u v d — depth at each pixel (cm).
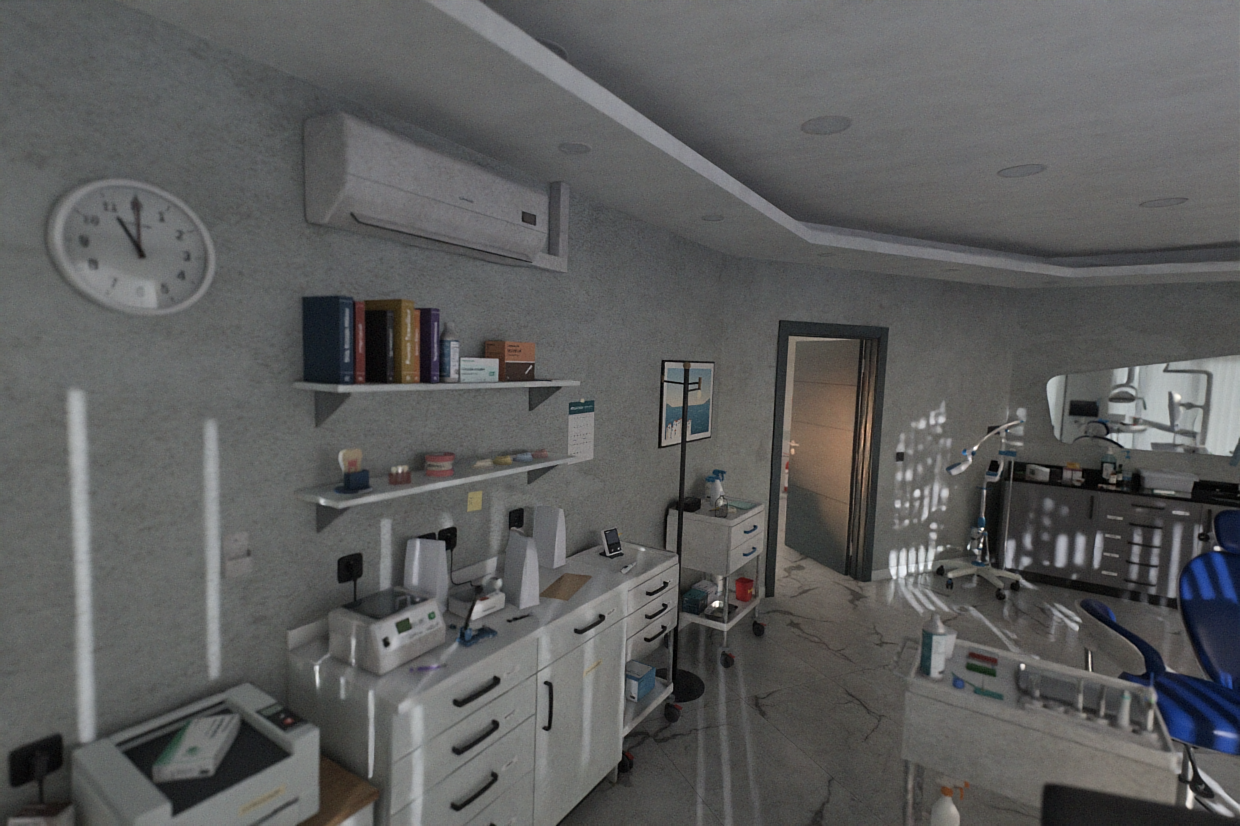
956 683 180.3
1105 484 514.0
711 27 177.9
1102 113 230.8
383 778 161.6
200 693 165.4
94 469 142.8
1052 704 169.0
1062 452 551.5
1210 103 221.7
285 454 178.9
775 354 455.4
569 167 245.6
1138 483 523.4
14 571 133.3
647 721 305.5
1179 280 493.4
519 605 216.6
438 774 173.5
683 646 386.2
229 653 170.6
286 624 183.3
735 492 452.0
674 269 367.7
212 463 163.1
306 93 176.7
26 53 129.3
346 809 152.4
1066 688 183.1
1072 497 508.7
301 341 180.3
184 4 140.8
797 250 406.7
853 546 521.0
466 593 216.5
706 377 412.6
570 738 227.0
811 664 369.5
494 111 192.5
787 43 185.5
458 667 175.5
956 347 535.2
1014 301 560.7
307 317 177.7
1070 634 428.3
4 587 132.2
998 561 582.2
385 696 160.0
